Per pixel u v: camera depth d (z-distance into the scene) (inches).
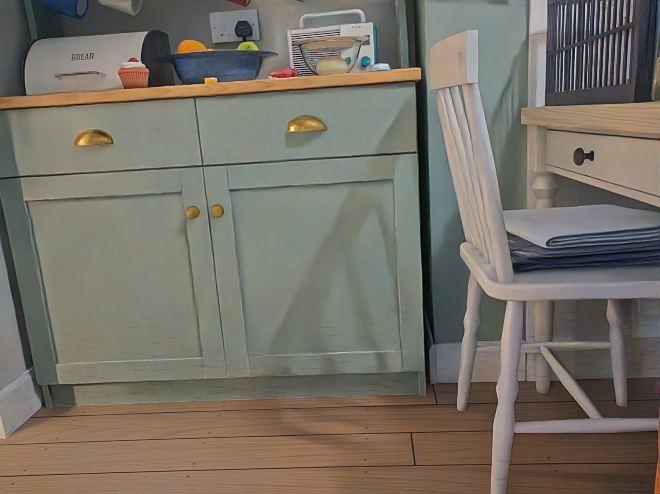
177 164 57.95
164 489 49.85
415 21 68.38
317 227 58.77
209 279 60.49
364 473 50.03
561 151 50.49
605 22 41.64
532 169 57.03
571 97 47.20
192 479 50.94
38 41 63.58
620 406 58.14
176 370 63.12
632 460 49.55
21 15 67.84
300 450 54.11
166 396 65.22
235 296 60.72
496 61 57.69
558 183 59.35
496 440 43.08
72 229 60.57
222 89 55.45
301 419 59.60
